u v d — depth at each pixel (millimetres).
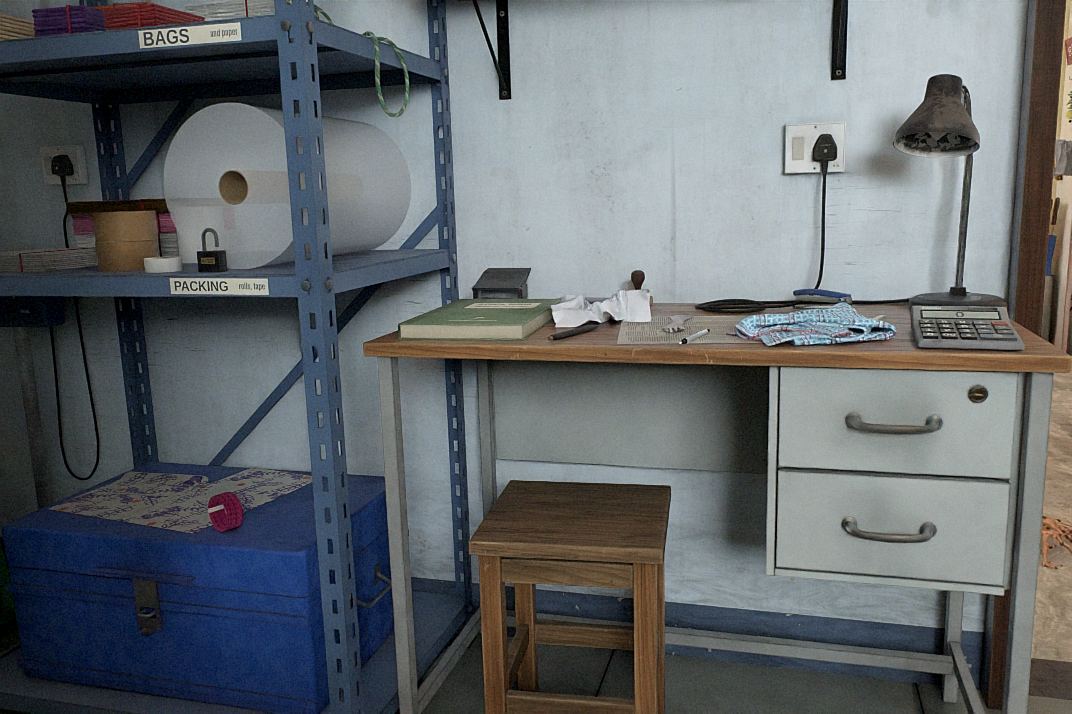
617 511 1471
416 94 1787
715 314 1530
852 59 1558
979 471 1152
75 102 2010
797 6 1567
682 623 1841
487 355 1291
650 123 1673
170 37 1271
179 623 1533
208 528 1560
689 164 1667
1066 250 4648
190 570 1503
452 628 1831
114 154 1977
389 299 1887
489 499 1843
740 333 1269
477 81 1748
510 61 1723
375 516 1687
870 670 1751
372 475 1978
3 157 2092
